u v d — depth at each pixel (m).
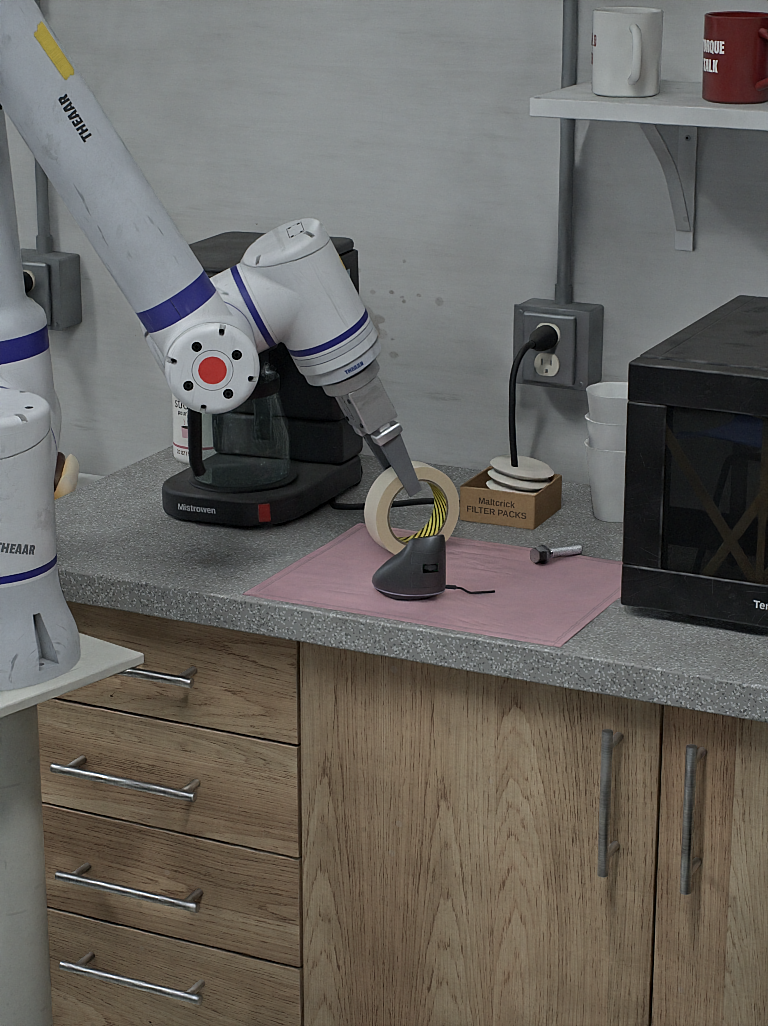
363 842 2.615
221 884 2.723
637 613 2.505
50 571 2.403
